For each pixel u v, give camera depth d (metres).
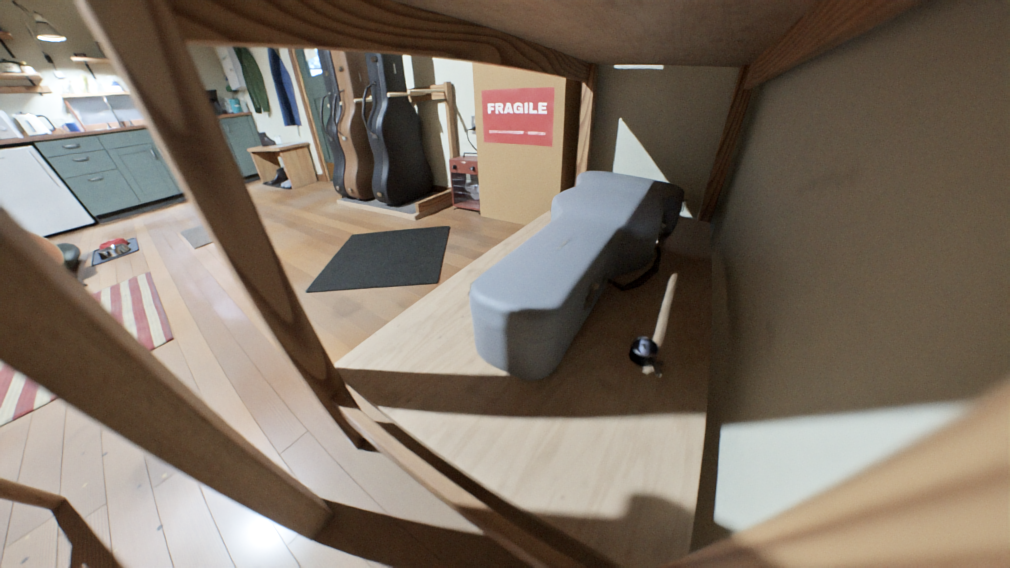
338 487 0.535
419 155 1.884
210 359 0.825
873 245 0.226
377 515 0.496
